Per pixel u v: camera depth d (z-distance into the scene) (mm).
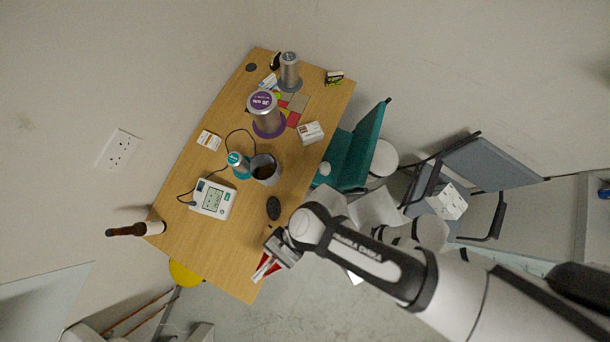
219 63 702
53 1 235
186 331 1210
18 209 300
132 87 429
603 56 311
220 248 648
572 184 597
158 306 1044
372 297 1278
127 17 341
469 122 685
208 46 603
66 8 252
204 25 539
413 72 620
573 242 535
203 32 550
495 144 707
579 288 135
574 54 336
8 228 294
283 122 733
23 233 320
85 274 495
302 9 579
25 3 211
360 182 606
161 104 543
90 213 454
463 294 157
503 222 818
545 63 380
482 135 705
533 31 343
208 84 707
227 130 740
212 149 691
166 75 509
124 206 563
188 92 629
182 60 535
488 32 392
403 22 478
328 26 605
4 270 306
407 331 1221
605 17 267
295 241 294
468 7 369
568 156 559
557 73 383
